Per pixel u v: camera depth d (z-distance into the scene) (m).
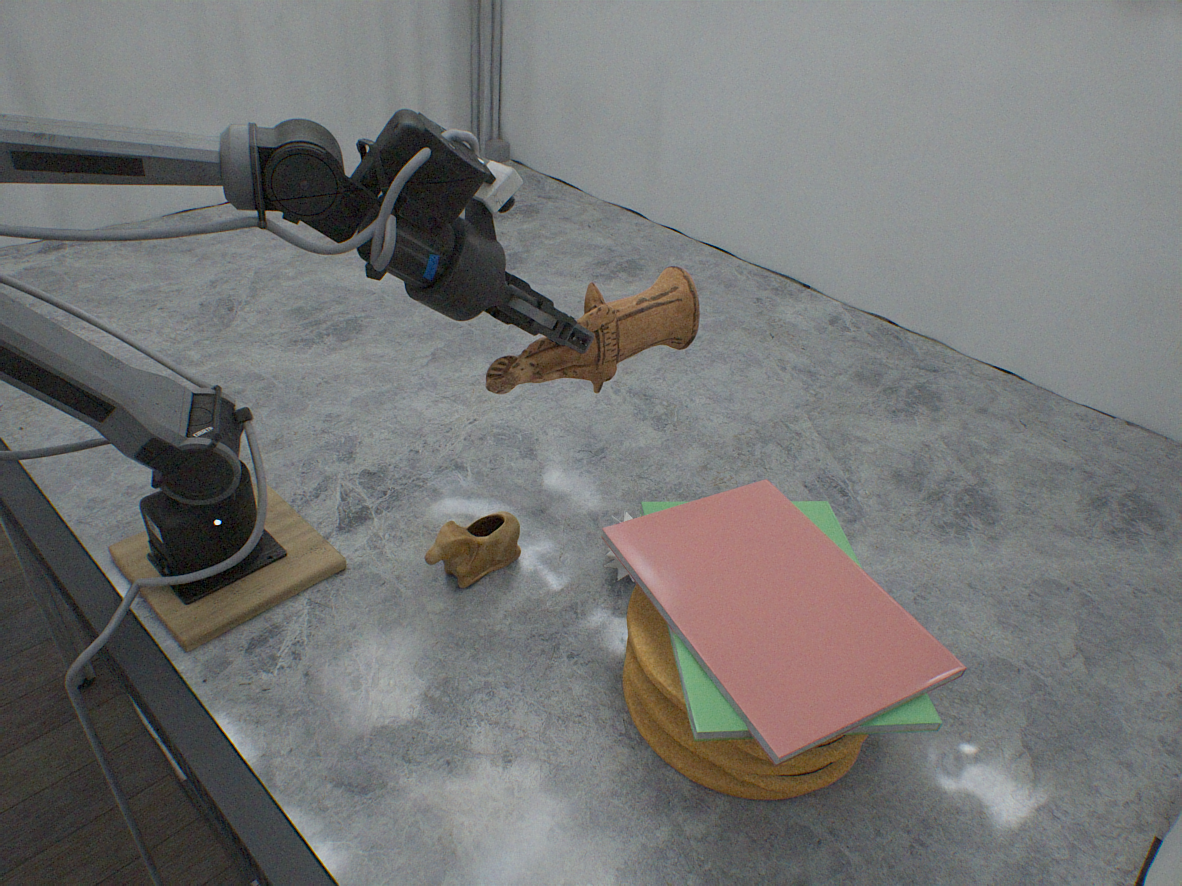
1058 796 0.653
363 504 0.854
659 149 1.476
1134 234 1.025
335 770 0.617
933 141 1.155
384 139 0.581
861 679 0.571
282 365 1.050
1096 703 0.730
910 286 1.253
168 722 0.641
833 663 0.580
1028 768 0.671
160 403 0.651
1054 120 1.038
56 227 1.282
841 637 0.600
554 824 0.599
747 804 0.624
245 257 1.284
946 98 1.122
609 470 0.935
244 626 0.717
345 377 1.040
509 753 0.641
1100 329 1.091
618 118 1.520
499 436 0.969
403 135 0.571
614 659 0.722
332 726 0.646
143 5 1.225
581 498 0.892
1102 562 0.881
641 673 0.657
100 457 0.878
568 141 1.632
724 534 0.679
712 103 1.369
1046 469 1.010
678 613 0.605
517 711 0.671
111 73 1.230
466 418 0.992
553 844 0.587
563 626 0.747
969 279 1.188
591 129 1.568
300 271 1.262
